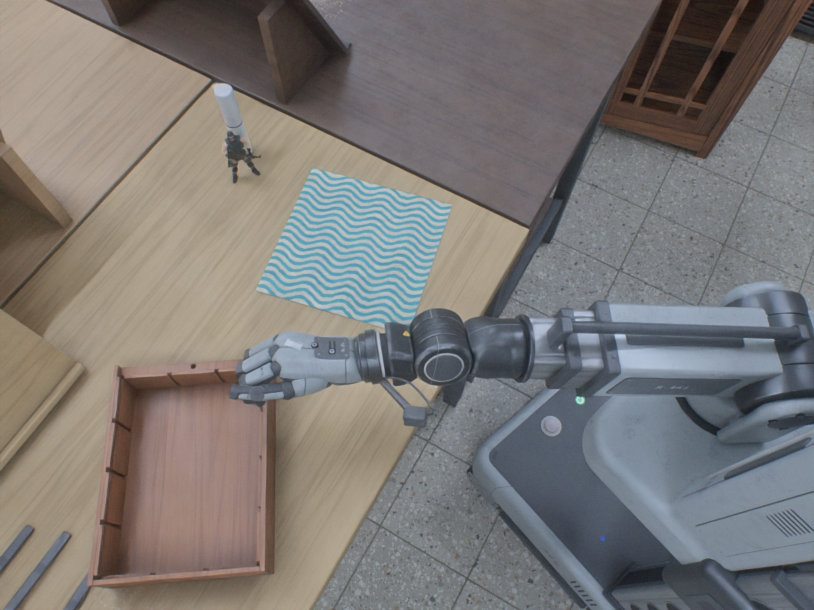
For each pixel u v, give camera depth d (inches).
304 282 38.25
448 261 39.07
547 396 60.23
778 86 90.65
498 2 48.52
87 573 31.25
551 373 30.73
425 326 29.44
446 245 39.54
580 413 59.56
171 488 32.92
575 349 29.50
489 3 48.46
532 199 41.07
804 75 91.58
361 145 42.68
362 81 45.00
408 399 35.38
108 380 35.56
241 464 33.49
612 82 45.38
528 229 40.73
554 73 45.61
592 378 30.61
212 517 32.36
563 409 59.69
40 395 34.13
